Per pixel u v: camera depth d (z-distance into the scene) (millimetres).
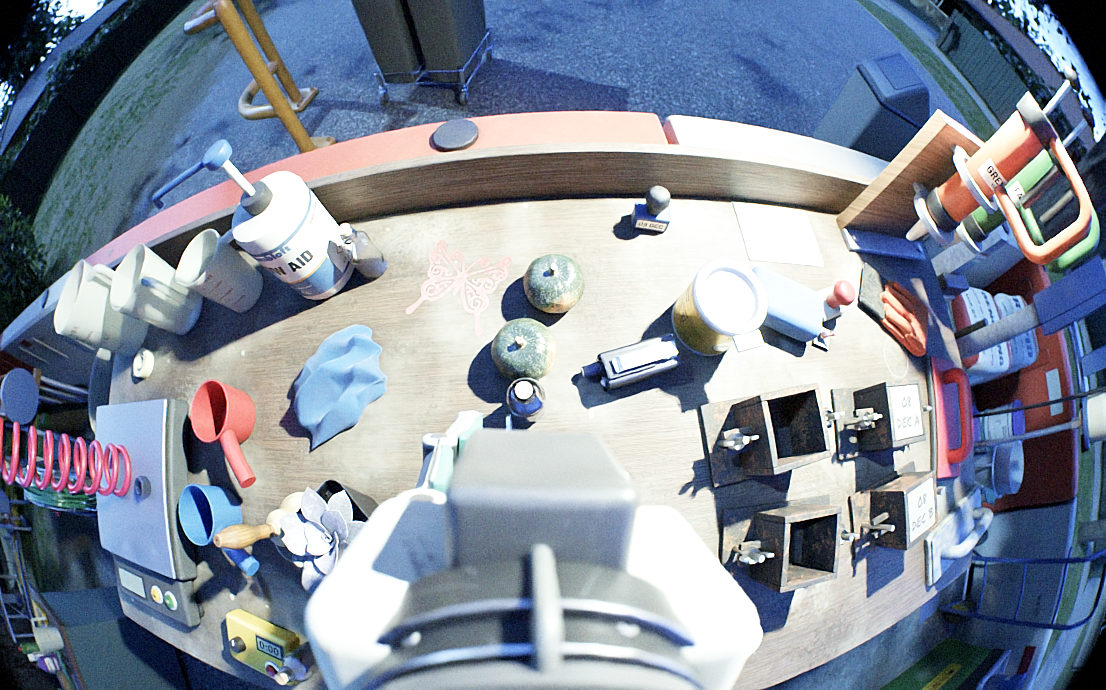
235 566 384
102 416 374
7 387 417
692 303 395
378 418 439
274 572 386
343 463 425
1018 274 810
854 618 352
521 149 429
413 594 53
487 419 438
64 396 1073
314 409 419
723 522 397
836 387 441
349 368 414
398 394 446
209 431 397
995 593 717
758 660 351
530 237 497
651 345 422
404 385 449
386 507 87
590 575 54
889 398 357
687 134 652
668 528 83
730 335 377
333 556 306
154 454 362
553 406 441
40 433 680
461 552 56
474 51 1545
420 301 475
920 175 327
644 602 51
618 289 477
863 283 466
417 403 444
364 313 474
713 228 501
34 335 711
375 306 476
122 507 337
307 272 404
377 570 61
